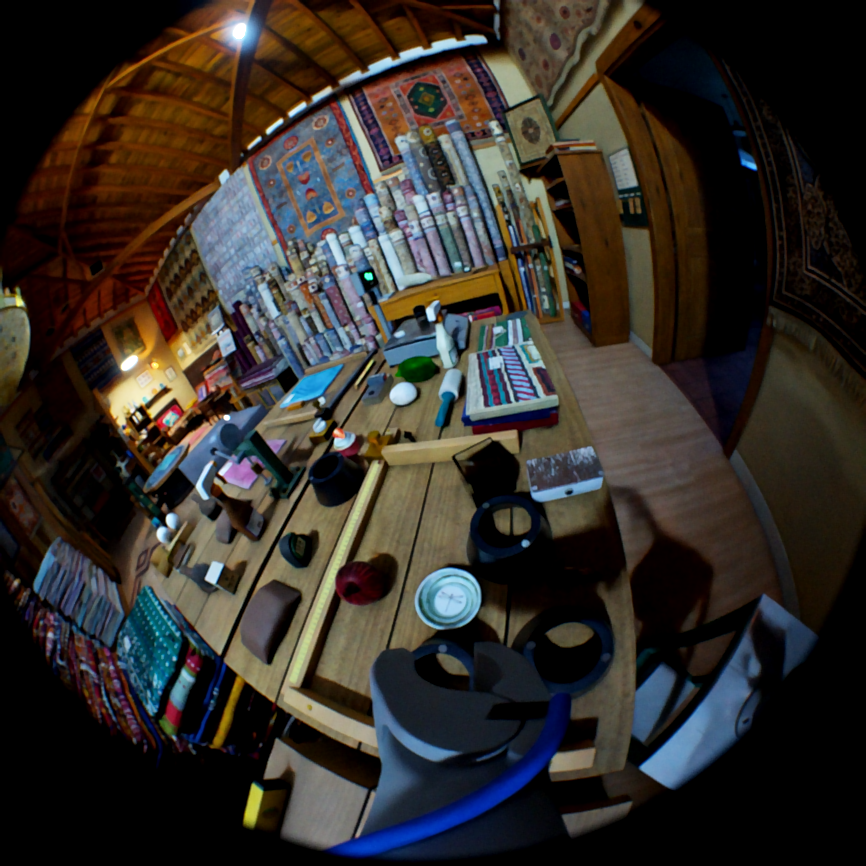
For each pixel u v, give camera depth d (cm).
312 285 280.1
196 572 43.4
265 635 28.1
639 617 56.9
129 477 171.2
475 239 222.0
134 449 285.0
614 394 161.0
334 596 35.2
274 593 35.8
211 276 368.2
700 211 81.9
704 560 56.4
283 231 308.6
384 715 5.6
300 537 45.3
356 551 43.8
